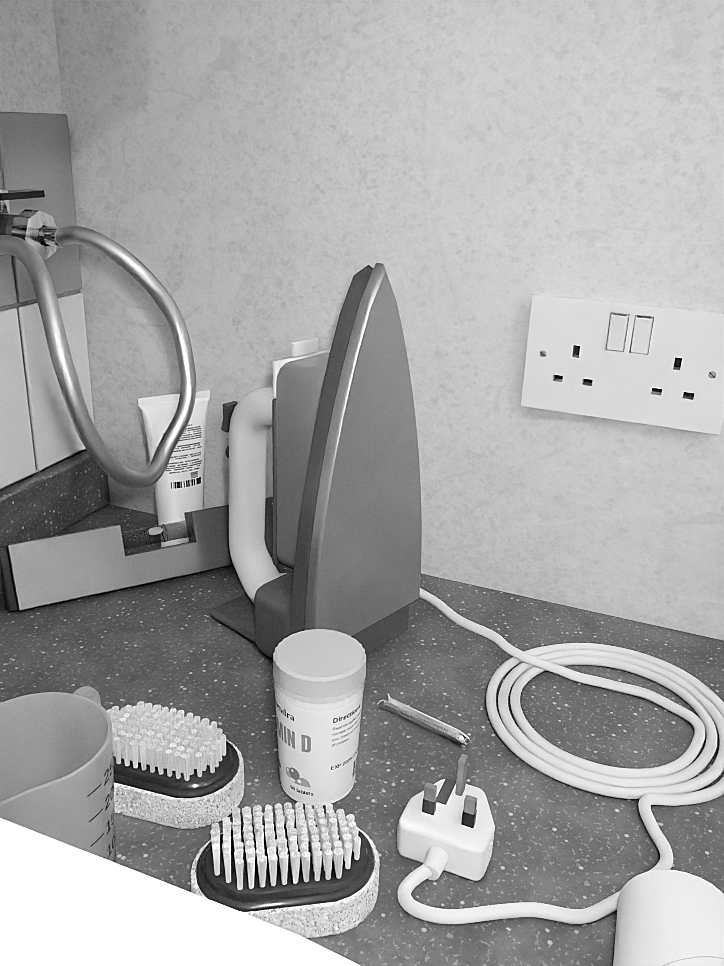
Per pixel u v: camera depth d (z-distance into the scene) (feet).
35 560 2.234
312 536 1.833
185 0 2.234
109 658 2.081
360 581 1.964
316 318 2.400
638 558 2.281
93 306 2.676
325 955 0.466
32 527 2.576
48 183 2.446
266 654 2.081
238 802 1.641
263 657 2.107
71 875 0.509
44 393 2.578
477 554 2.459
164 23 2.277
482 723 1.902
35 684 1.976
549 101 1.988
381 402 1.838
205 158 2.363
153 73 2.337
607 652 2.139
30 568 2.228
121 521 2.785
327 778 1.616
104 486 2.861
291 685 1.543
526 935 1.405
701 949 1.195
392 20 2.058
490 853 1.518
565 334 2.122
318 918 1.371
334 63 2.144
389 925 1.413
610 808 1.676
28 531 2.563
